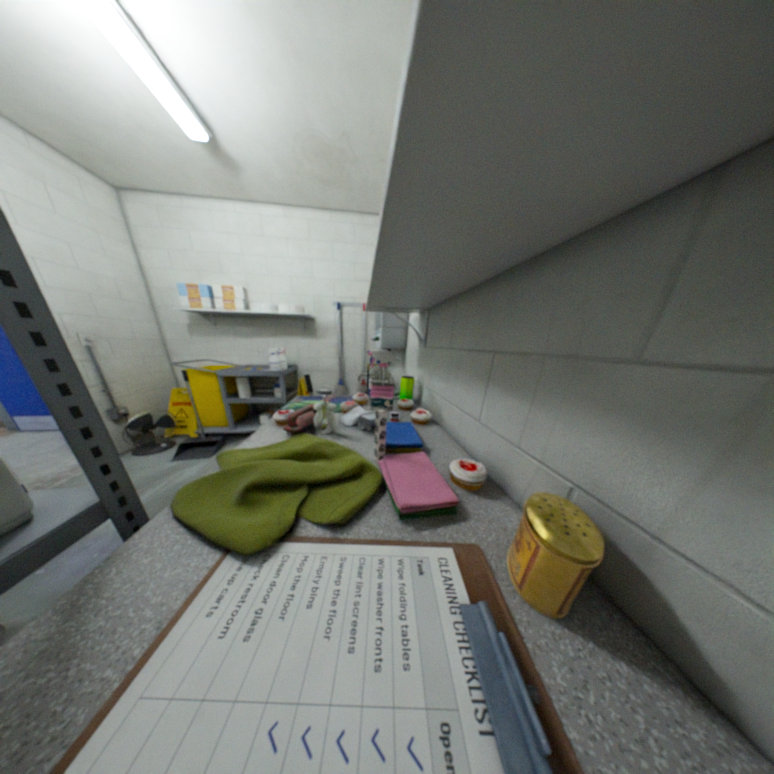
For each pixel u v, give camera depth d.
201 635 0.172
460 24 0.084
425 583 0.214
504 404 0.363
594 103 0.110
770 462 0.128
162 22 0.745
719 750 0.130
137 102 1.000
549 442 0.277
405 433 0.524
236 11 0.716
